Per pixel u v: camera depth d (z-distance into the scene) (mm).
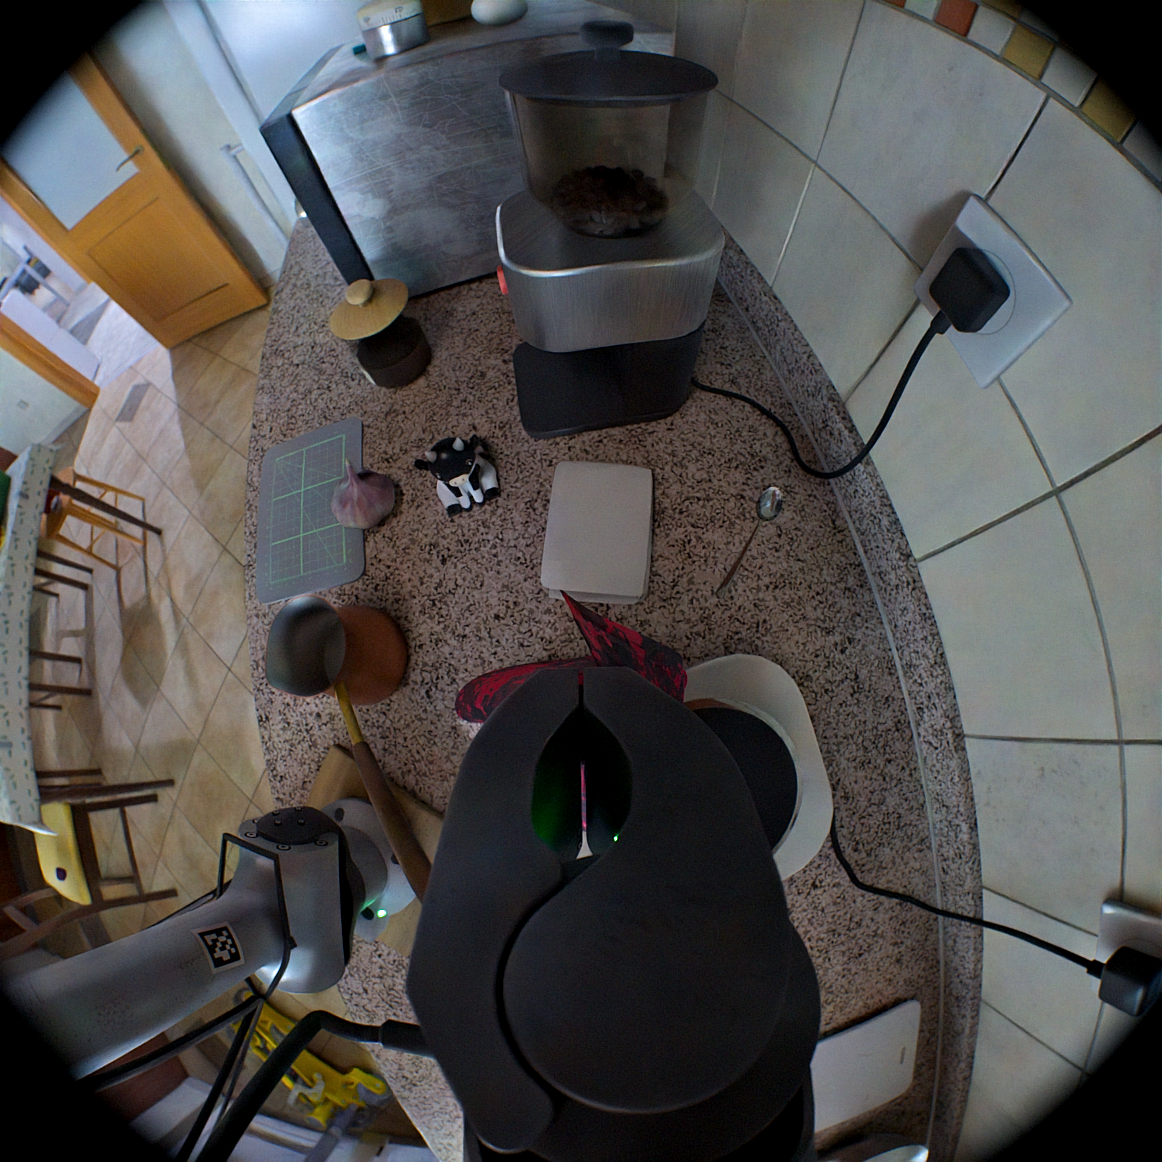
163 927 105
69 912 539
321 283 488
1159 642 97
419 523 383
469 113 253
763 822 248
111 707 1241
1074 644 156
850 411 333
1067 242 93
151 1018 63
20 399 1300
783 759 258
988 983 185
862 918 273
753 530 366
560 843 122
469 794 83
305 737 338
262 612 370
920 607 292
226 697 1241
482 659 350
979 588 235
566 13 233
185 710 1232
